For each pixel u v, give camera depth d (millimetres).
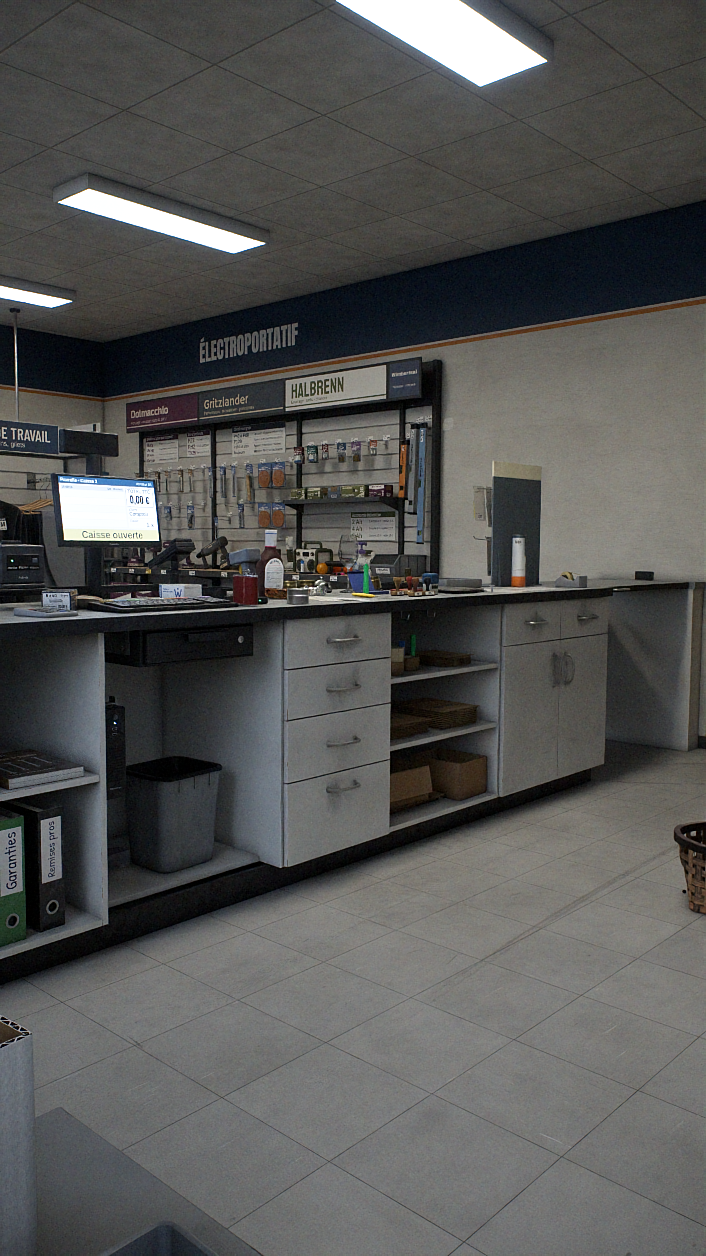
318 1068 2086
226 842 3275
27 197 5250
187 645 2758
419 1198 1673
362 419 6910
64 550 5935
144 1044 2181
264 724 3113
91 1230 475
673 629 5341
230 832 3258
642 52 3665
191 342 8196
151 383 8600
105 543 3046
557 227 5690
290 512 7456
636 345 5536
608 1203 1664
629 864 3434
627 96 4025
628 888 3194
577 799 4309
